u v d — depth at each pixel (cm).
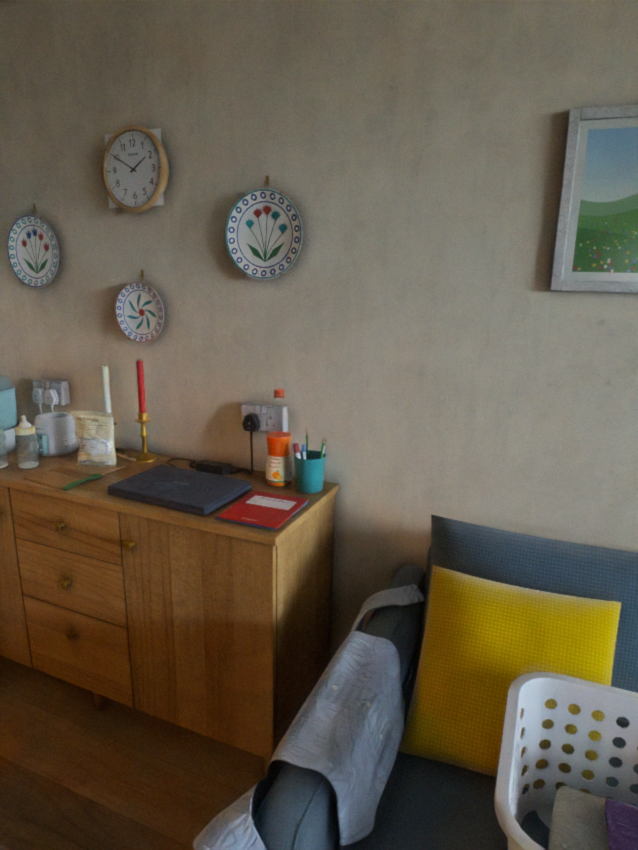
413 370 151.0
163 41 157.7
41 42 173.7
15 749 163.7
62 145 179.3
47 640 173.6
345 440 163.5
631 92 118.4
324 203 150.2
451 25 128.9
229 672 146.1
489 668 109.9
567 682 98.2
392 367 153.1
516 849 72.6
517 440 144.4
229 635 143.2
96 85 169.4
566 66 122.0
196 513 140.6
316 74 143.3
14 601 175.8
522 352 139.2
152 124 165.0
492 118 130.0
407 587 145.4
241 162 156.8
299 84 145.6
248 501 147.9
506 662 109.5
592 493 140.1
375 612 137.2
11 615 178.1
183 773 157.8
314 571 159.2
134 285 177.3
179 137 162.5
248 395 172.9
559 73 122.8
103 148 173.5
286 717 152.2
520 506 147.9
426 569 150.3
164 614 150.6
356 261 150.4
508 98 127.8
